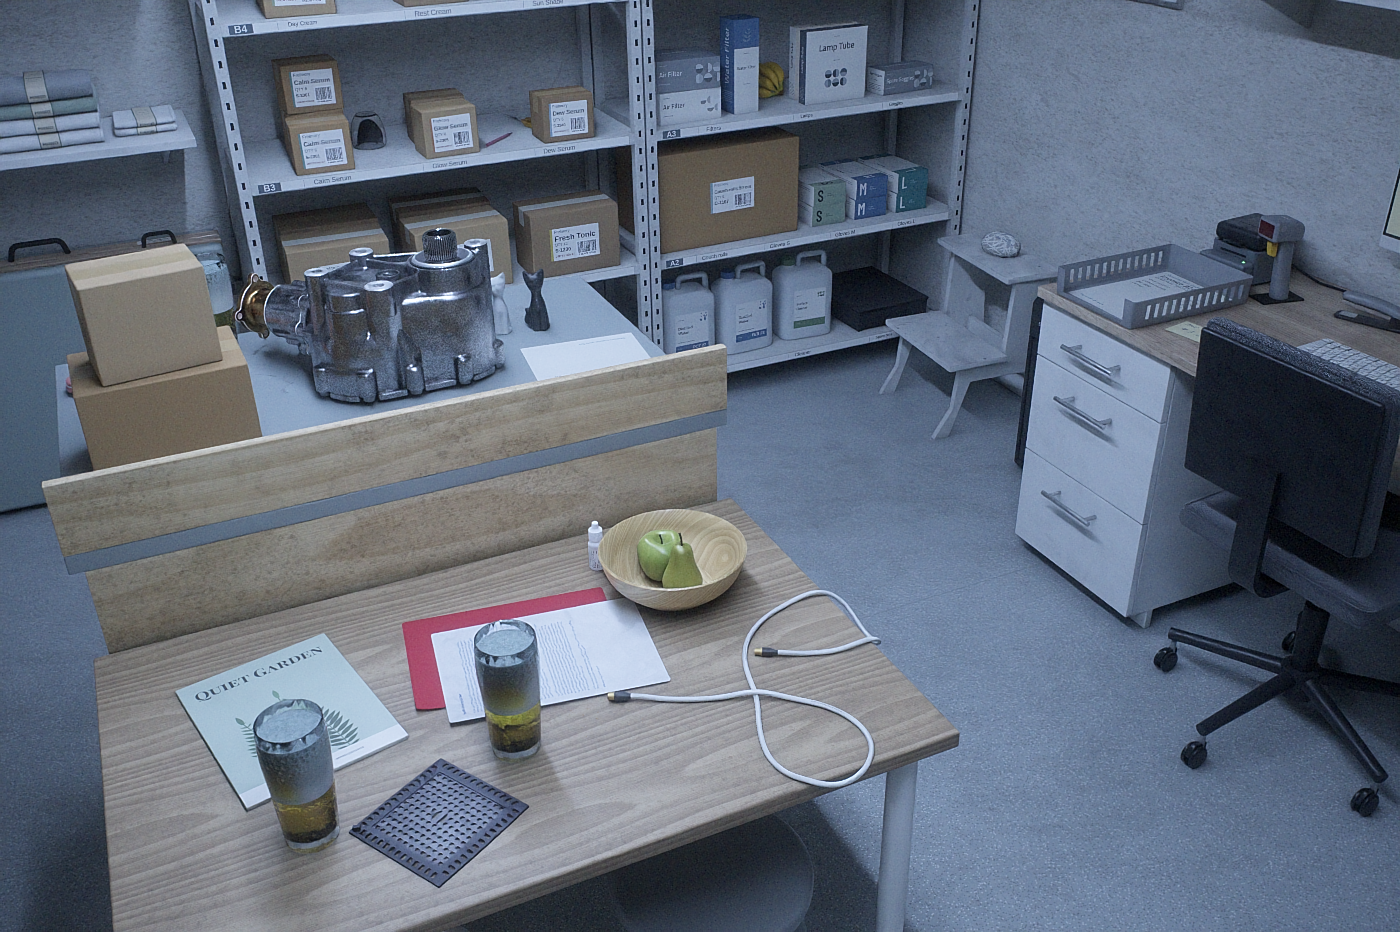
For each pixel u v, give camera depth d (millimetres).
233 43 3459
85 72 3189
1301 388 2160
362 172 3310
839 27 3809
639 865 1803
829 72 3842
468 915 1379
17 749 2704
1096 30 3474
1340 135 2854
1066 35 3585
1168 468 2796
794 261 4152
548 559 1973
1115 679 2850
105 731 1634
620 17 3887
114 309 1776
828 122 4358
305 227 3530
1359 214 2853
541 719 1641
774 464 3751
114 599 1761
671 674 1718
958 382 3806
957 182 4140
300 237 3454
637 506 2075
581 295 2522
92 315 1763
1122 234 3553
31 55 3270
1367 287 2875
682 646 1773
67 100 3095
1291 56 2926
